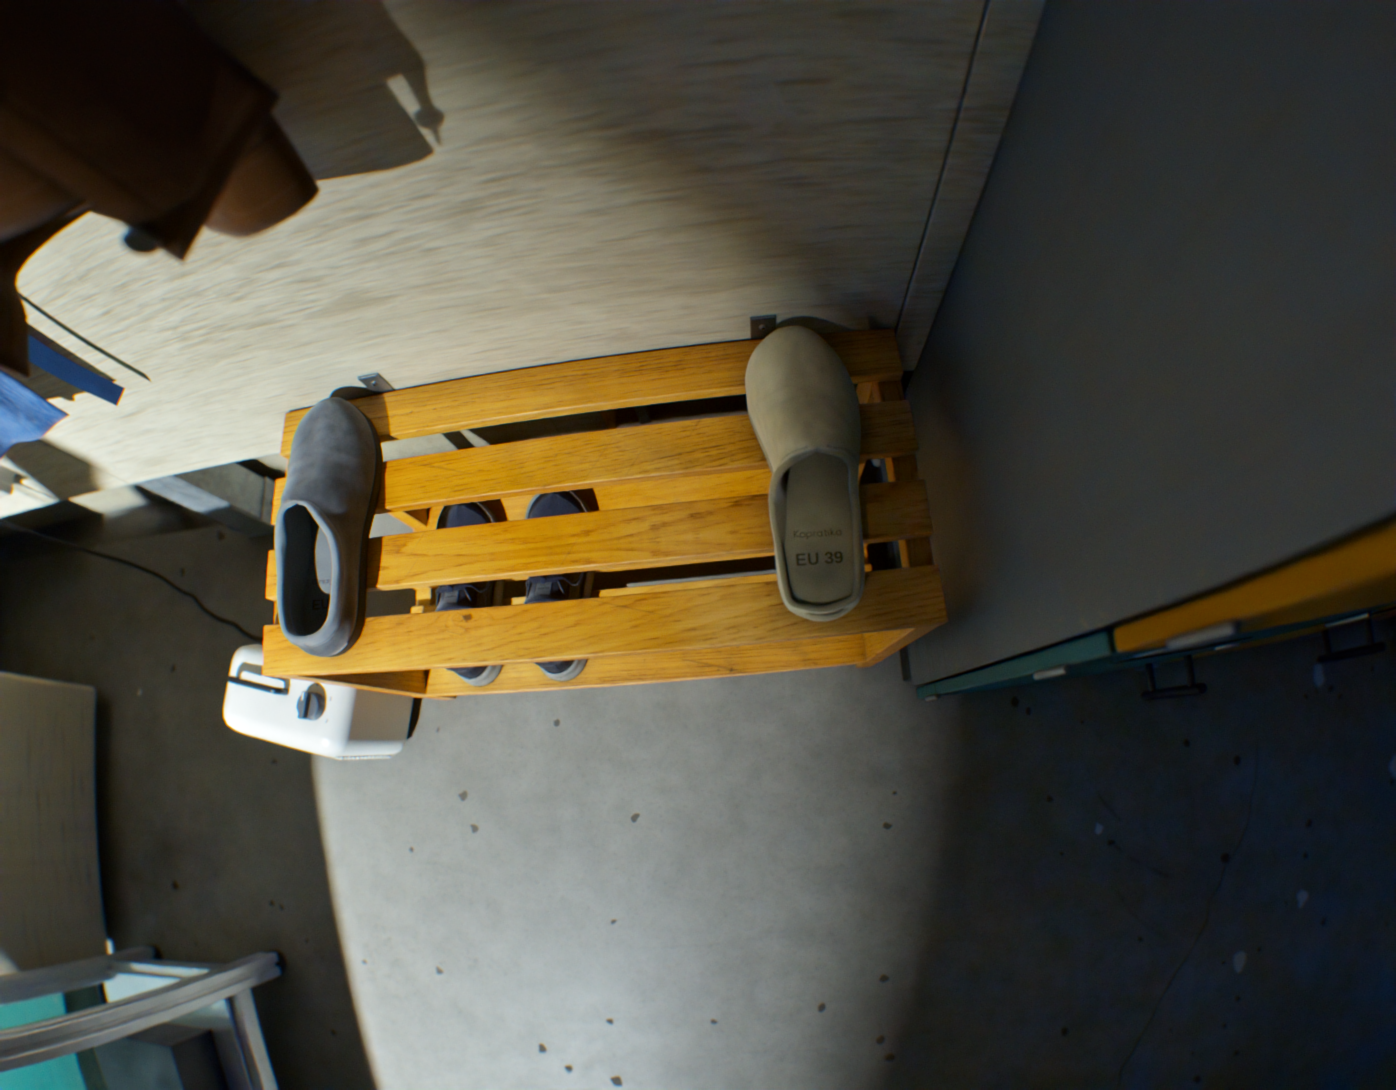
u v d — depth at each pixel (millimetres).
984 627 595
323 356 608
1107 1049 808
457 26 307
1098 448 359
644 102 379
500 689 928
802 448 543
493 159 411
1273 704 912
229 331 540
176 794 1034
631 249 520
